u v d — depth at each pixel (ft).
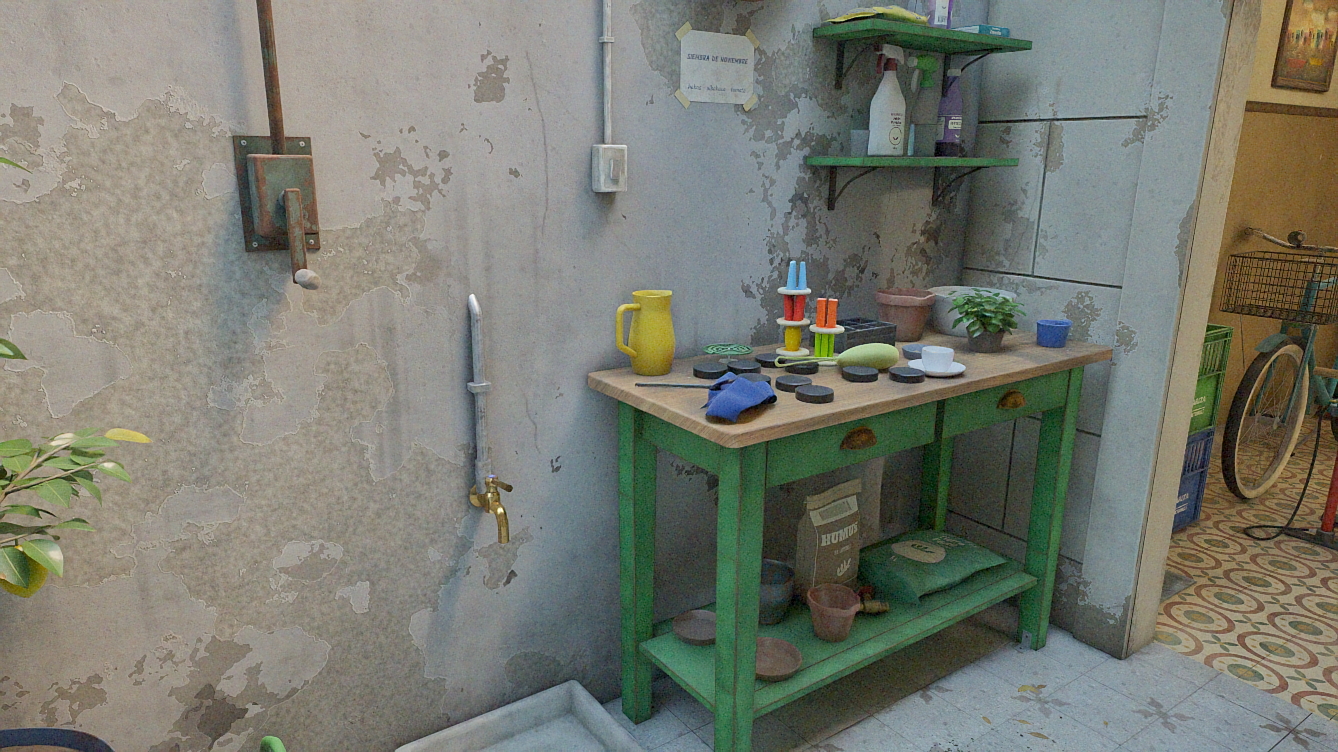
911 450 8.644
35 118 4.090
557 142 5.674
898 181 7.698
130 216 4.385
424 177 5.209
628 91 5.905
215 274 4.661
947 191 8.126
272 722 5.367
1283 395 14.185
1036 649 7.770
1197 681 7.369
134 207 4.387
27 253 4.177
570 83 5.641
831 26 6.587
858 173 7.381
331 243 4.975
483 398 5.652
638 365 6.059
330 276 5.010
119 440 4.563
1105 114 7.180
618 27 5.760
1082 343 7.326
